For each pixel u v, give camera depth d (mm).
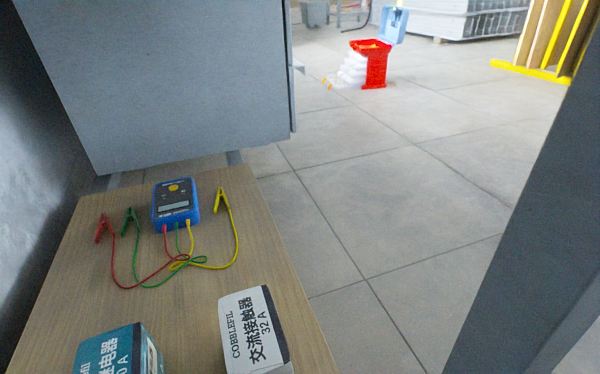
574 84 143
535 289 185
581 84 141
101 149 621
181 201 571
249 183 670
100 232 549
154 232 549
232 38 598
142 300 432
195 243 522
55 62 524
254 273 464
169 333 390
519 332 203
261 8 589
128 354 285
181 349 372
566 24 1774
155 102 610
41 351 377
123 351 287
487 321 229
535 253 180
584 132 144
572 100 145
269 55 638
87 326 402
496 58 2104
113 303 430
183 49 579
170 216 533
